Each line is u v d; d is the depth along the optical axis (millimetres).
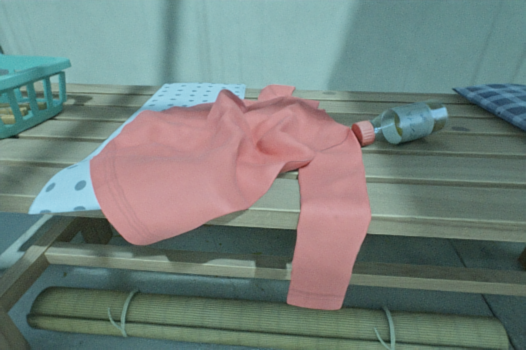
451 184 331
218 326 554
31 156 369
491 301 674
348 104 537
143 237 266
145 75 774
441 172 341
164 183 264
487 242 830
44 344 590
